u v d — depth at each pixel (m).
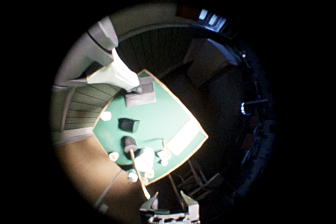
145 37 0.246
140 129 0.365
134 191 0.368
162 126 0.376
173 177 1.059
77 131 0.274
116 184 0.308
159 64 0.715
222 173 1.195
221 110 1.192
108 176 0.318
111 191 0.200
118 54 0.253
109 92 0.487
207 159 1.133
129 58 0.356
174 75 1.117
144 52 0.396
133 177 0.228
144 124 0.368
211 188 0.320
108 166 0.417
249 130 1.413
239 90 1.350
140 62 0.484
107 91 0.454
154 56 0.521
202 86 1.109
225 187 1.172
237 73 1.431
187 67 1.150
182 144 0.374
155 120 0.373
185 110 0.389
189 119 0.382
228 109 1.222
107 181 0.262
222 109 1.196
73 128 0.228
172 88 1.105
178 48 0.575
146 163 0.298
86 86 0.219
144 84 0.348
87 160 0.242
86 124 0.405
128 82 0.147
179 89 1.114
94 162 0.301
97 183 0.164
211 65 0.532
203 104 1.147
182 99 1.113
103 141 0.337
